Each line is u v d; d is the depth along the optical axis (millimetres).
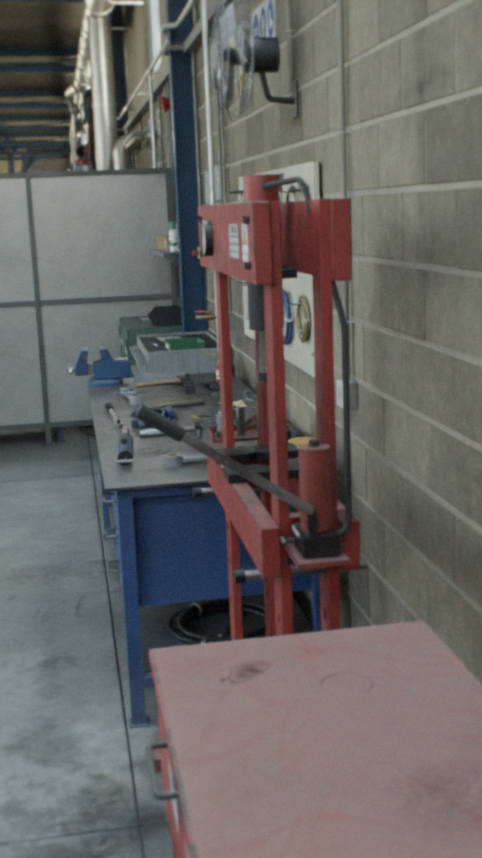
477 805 1533
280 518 2484
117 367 5629
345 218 2347
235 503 2827
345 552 2501
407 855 1422
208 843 1467
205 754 1708
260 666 2027
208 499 3685
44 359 8293
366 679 1953
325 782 1610
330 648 2097
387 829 1483
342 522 2487
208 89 5540
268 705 1867
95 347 8359
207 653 2097
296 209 2700
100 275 8258
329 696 1892
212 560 3730
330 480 2384
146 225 8243
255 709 1854
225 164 5782
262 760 1682
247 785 1611
